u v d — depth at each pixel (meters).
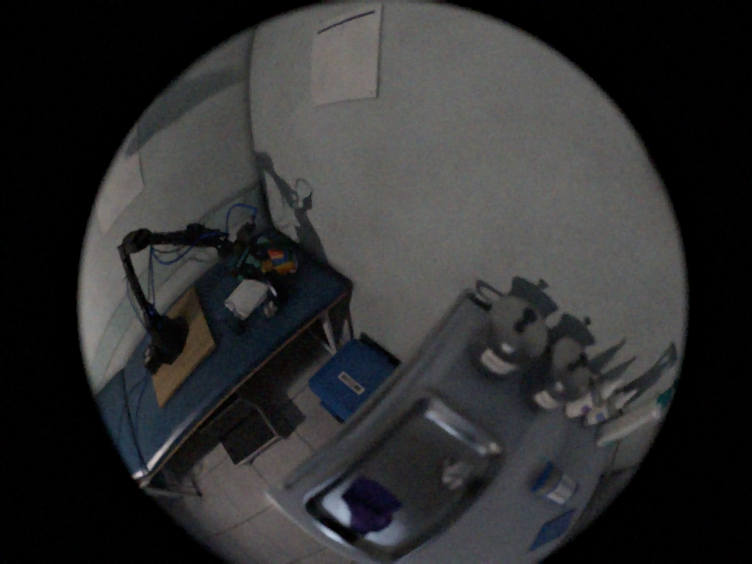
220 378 0.438
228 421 0.884
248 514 0.479
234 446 0.676
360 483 0.178
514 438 0.209
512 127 0.155
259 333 0.541
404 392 0.263
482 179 0.244
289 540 0.420
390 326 0.714
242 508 0.497
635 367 0.135
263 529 0.428
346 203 0.478
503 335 0.214
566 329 0.268
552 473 0.133
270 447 0.844
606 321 0.189
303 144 0.423
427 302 0.508
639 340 0.124
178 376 0.389
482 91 0.138
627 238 0.107
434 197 0.321
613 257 0.143
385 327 0.745
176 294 0.625
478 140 0.204
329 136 0.358
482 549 0.083
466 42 0.069
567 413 0.209
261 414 0.830
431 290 0.473
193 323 0.518
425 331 0.590
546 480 0.127
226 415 0.906
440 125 0.220
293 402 1.042
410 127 0.251
